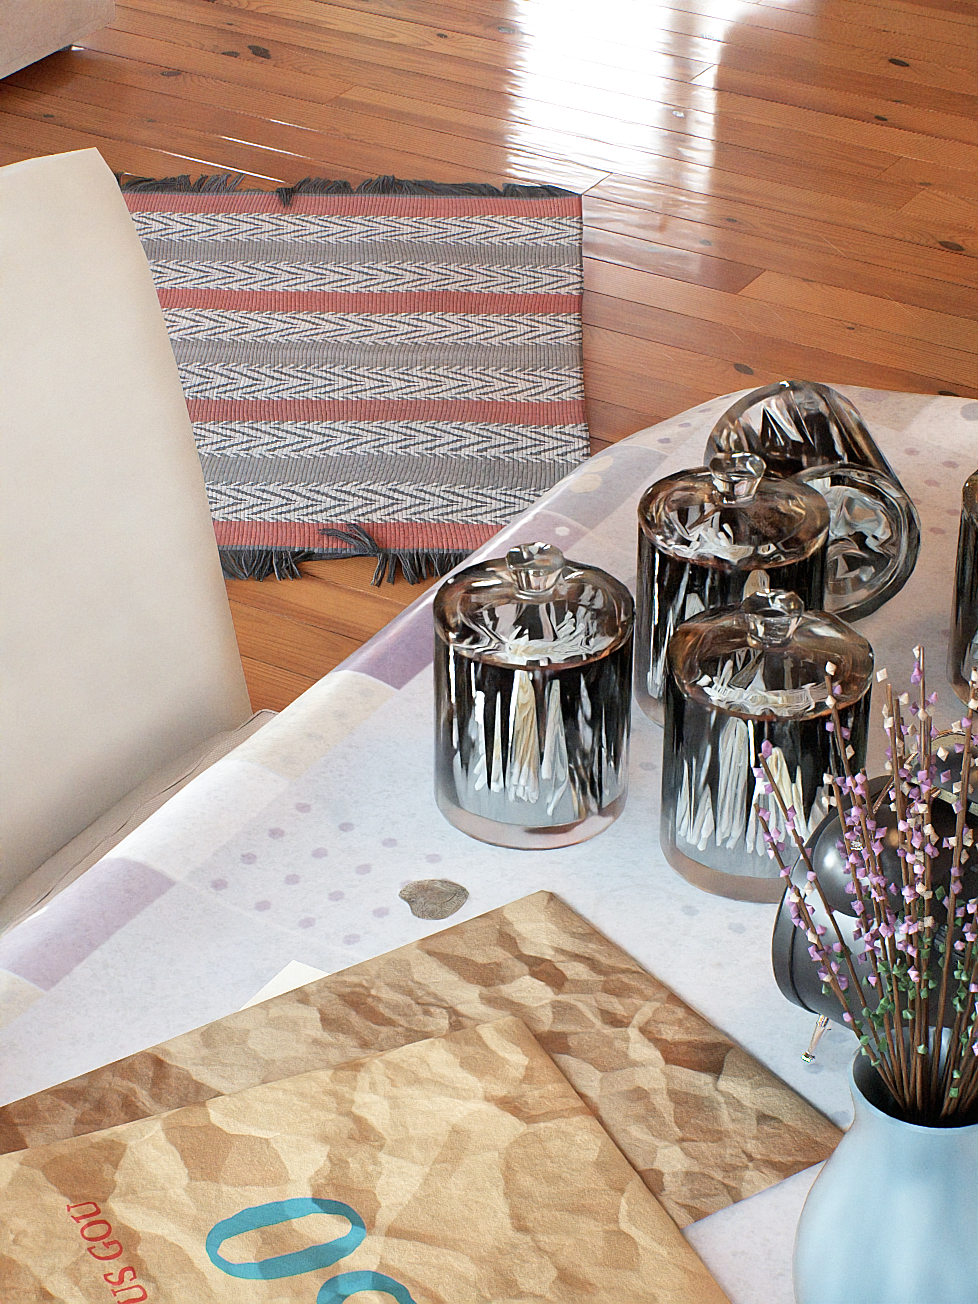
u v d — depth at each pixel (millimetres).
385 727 1715
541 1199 1395
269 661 3218
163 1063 1473
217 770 1671
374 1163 1414
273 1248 1364
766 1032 1500
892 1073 1261
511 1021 1500
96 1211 1382
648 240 4101
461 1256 1363
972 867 1426
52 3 4533
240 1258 1357
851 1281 1242
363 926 1568
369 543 3398
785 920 1437
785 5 4840
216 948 1551
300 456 3581
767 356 3819
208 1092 1456
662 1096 1458
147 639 2159
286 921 1571
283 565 3369
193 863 1599
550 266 4016
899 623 1820
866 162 4326
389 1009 1510
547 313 3901
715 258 4056
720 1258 1368
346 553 3397
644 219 4157
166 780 2178
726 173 4289
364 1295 1339
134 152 4330
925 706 1239
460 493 3512
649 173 4286
